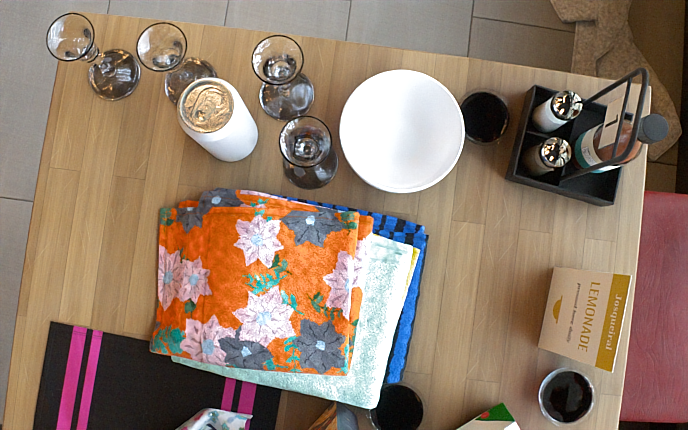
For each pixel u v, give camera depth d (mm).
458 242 744
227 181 750
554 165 667
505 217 747
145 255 743
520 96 758
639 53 1514
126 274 741
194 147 753
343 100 757
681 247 1023
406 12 1531
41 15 1531
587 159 695
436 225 746
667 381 1006
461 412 729
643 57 1513
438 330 737
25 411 729
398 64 760
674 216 1030
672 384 1007
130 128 754
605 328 624
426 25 1528
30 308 738
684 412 1009
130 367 732
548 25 1529
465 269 742
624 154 553
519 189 749
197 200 748
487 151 752
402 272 707
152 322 737
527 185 747
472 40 1525
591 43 1521
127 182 750
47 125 755
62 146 753
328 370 672
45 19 1530
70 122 755
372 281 699
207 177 750
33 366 733
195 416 692
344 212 699
